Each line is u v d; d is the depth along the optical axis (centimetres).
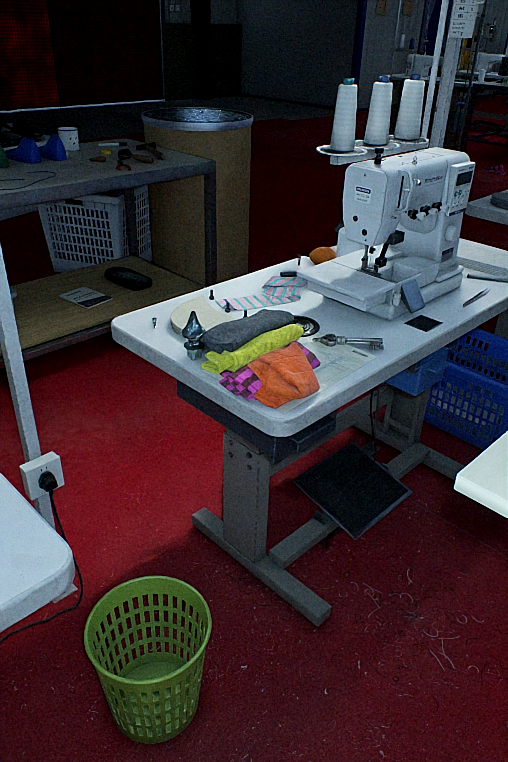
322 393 112.9
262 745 132.0
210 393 115.9
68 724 134.6
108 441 223.3
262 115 965.4
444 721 137.8
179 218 316.6
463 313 146.0
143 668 146.2
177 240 323.2
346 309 145.8
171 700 122.8
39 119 860.1
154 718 124.8
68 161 258.4
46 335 250.8
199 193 308.9
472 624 160.3
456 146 778.7
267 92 1146.2
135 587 136.4
